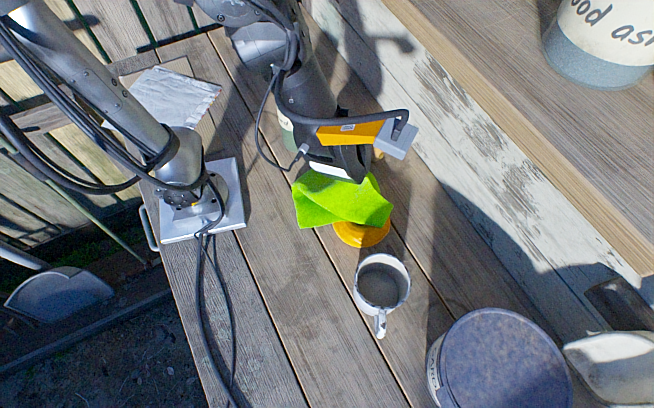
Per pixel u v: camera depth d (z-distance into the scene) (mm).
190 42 864
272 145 723
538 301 567
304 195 664
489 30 282
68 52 352
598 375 453
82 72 370
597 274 442
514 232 550
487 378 421
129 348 1317
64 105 324
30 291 1159
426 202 663
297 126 448
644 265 206
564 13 239
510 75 259
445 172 654
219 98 781
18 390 1253
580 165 223
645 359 396
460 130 566
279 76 350
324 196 594
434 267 606
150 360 1298
